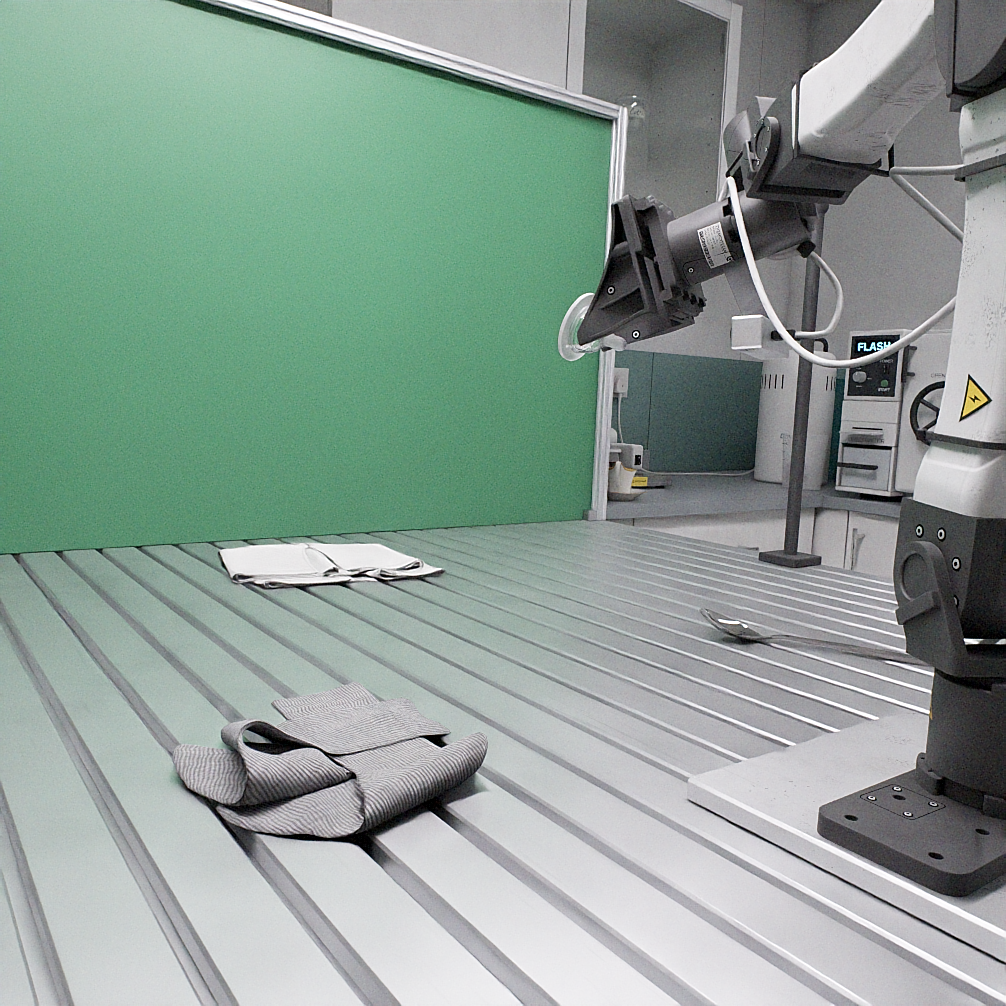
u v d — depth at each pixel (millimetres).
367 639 743
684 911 362
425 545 1221
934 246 2623
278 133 1163
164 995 298
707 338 2840
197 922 340
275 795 430
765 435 2541
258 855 405
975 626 422
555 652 739
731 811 439
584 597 938
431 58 1257
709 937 344
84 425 1069
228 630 752
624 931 346
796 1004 307
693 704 617
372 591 924
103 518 1095
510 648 734
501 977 329
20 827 406
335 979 310
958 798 423
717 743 545
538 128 1402
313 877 375
